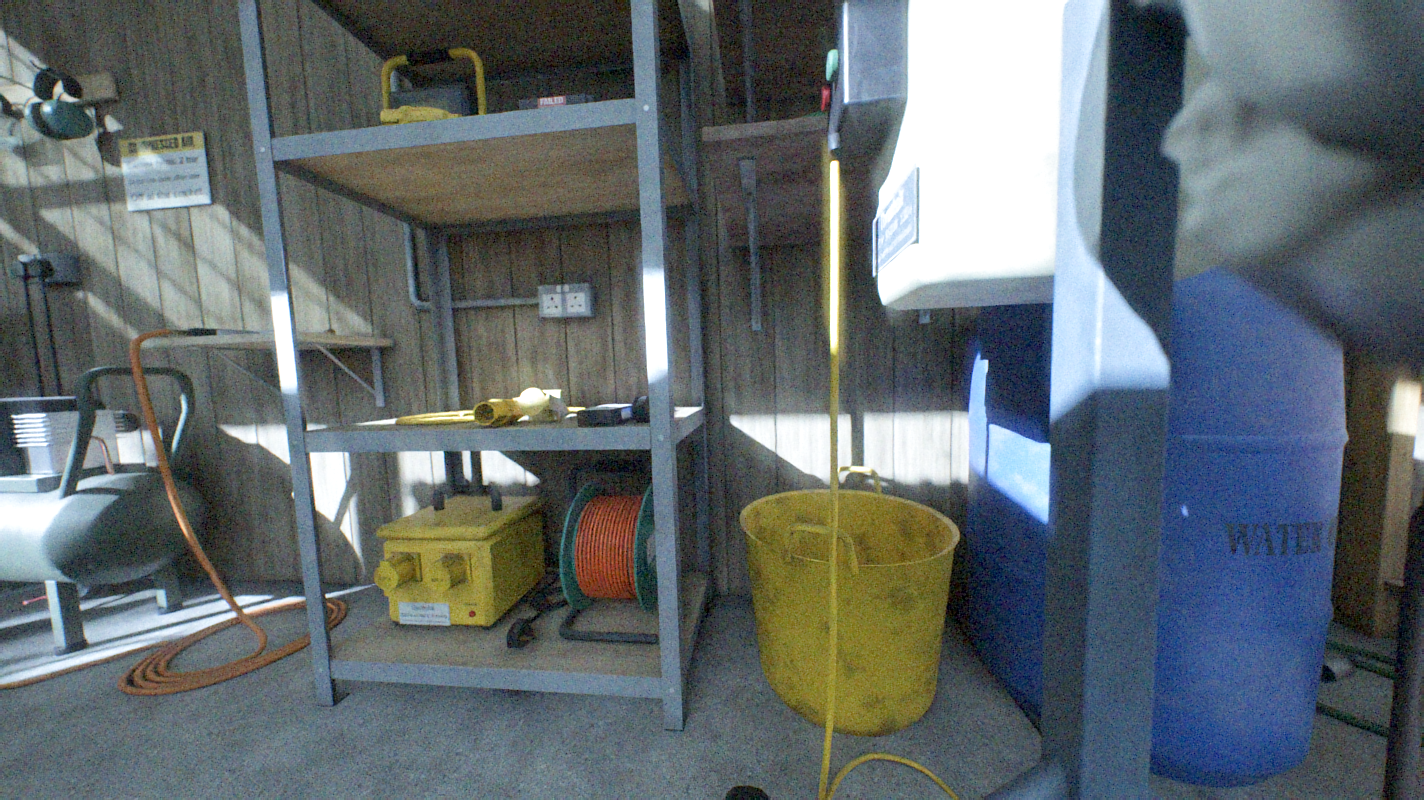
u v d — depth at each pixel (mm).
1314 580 553
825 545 1044
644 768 664
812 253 1051
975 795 606
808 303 1063
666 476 695
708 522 1093
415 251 1173
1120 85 287
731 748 695
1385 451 886
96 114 1257
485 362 1177
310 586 794
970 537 860
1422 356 78
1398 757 528
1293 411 530
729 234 966
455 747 713
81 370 1338
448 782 651
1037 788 351
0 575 985
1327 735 684
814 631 693
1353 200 90
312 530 783
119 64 1233
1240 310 536
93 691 875
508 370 1171
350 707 809
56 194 1295
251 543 1318
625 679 737
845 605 663
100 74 1219
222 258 1247
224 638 1046
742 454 1113
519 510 978
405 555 859
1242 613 553
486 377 1181
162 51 1213
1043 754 374
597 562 825
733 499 1126
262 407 1271
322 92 1167
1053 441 351
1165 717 594
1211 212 127
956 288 382
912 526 924
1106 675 320
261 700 835
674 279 1097
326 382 1241
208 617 1145
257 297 1243
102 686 889
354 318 1213
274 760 699
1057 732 354
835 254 443
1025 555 705
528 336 1156
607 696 816
